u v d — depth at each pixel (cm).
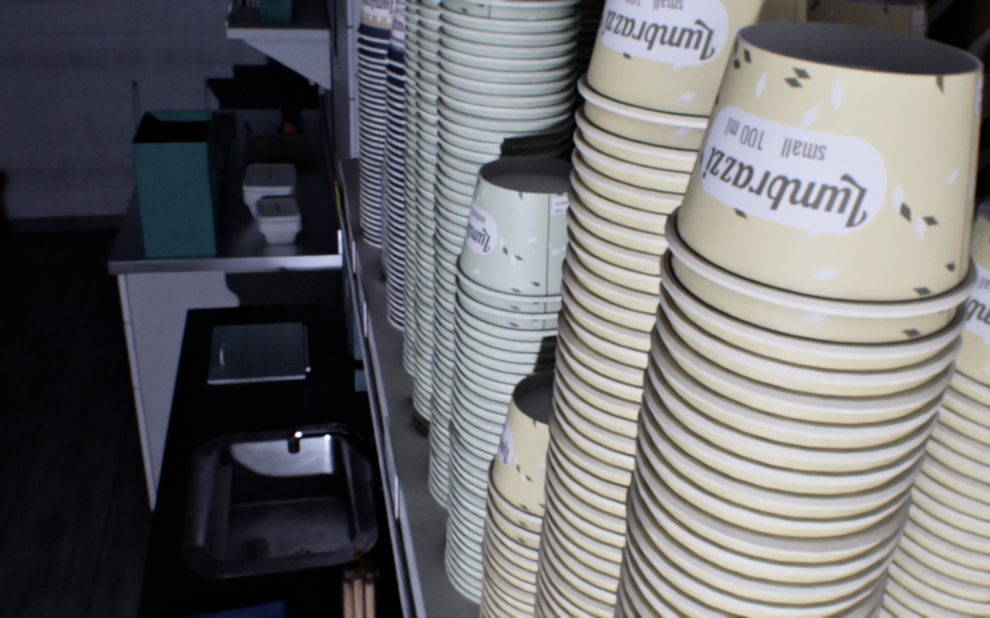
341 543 175.9
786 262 19.2
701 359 21.2
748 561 22.1
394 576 148.9
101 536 290.0
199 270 254.2
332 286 264.9
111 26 451.4
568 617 34.9
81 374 370.4
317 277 262.7
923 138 18.2
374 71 92.6
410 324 76.7
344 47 218.5
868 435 20.3
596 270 29.5
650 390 23.5
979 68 19.0
